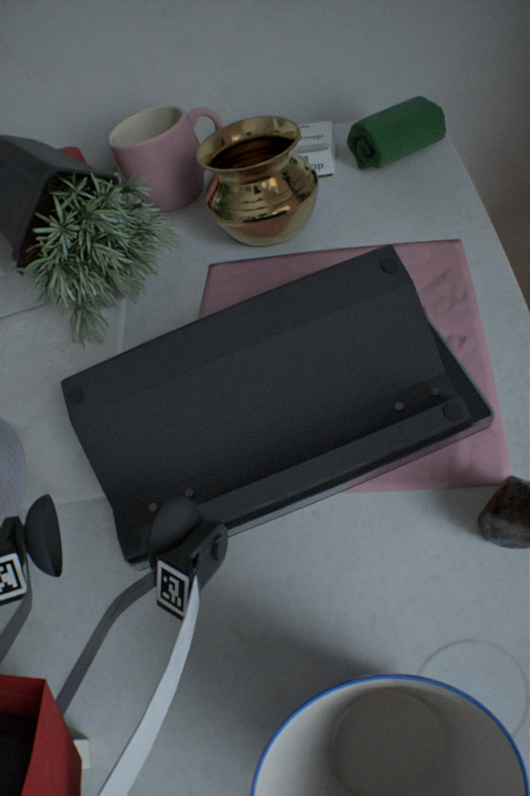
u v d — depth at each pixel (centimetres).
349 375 31.4
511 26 43.2
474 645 24.5
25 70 47.8
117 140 46.7
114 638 29.0
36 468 37.2
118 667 28.0
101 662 28.4
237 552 30.4
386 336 31.1
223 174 37.9
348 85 51.2
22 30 43.6
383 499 30.0
